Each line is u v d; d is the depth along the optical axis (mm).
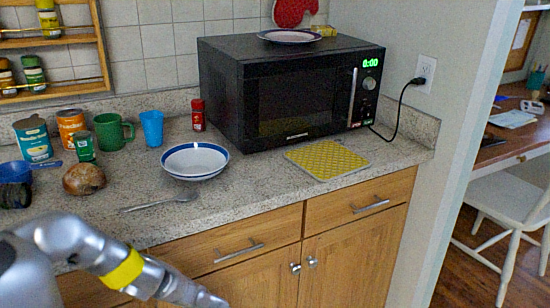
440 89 1179
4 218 872
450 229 1389
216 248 996
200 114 1268
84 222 585
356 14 1424
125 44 1236
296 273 1156
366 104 1295
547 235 1904
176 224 873
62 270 776
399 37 1273
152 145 1191
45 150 1089
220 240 992
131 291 660
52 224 541
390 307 1623
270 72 1060
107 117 1184
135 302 969
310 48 1176
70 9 1121
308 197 1041
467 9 1048
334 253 1265
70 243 556
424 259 1392
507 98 2150
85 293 861
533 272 2036
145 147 1195
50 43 1071
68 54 1168
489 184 1935
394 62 1316
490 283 1960
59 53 1155
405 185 1294
